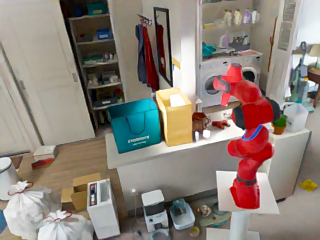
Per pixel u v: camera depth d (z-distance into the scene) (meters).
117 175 2.805
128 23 2.894
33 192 2.111
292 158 2.003
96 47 3.682
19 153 3.342
